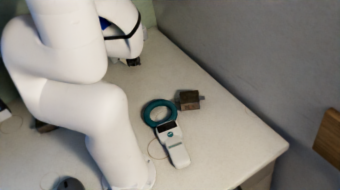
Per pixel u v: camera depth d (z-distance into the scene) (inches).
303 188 34.68
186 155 30.64
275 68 27.77
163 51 41.22
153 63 40.16
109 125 21.55
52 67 19.01
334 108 24.49
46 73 19.60
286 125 30.96
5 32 19.74
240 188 32.22
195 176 30.26
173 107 34.53
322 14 21.01
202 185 29.64
